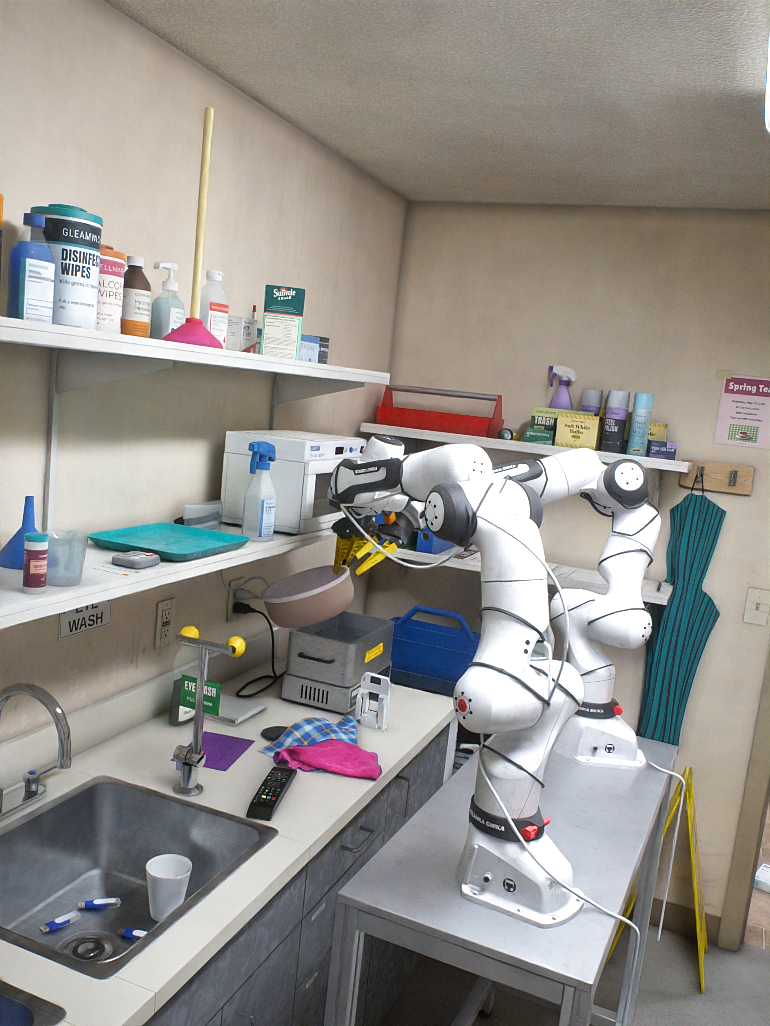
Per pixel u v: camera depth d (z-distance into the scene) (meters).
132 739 1.984
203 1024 1.384
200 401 2.139
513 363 3.051
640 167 2.385
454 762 2.945
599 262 2.913
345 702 2.248
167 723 2.094
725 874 2.957
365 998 2.151
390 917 1.410
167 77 1.847
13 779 1.711
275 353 2.033
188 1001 1.328
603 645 3.033
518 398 3.057
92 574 1.543
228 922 1.359
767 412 2.769
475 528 1.506
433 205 3.100
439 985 2.635
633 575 2.087
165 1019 1.273
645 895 2.295
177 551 1.791
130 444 1.919
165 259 1.933
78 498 1.792
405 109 2.106
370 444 1.956
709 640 2.902
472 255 3.067
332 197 2.606
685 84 1.758
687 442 2.867
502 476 2.093
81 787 1.732
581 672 2.091
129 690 2.031
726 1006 2.673
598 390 2.876
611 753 2.095
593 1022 2.380
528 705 1.427
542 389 3.023
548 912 1.429
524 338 3.029
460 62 1.771
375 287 2.988
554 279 2.972
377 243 2.949
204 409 2.160
